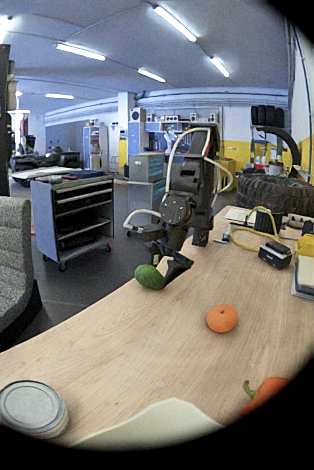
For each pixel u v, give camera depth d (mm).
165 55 3993
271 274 547
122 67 4959
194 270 629
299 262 504
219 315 375
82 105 10127
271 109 4563
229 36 2603
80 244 2432
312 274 423
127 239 2996
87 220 2406
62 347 358
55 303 1701
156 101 7499
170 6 2057
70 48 3503
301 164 2285
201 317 430
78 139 10699
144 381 281
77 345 366
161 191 3116
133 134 7832
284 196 1071
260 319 381
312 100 1203
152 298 516
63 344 366
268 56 2886
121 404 235
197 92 6486
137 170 2842
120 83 6575
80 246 2429
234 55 3343
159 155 3067
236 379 247
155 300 507
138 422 99
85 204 2248
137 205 2942
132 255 2558
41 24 2471
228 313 371
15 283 1331
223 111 6081
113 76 5773
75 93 7829
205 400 221
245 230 903
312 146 1406
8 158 2939
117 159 9357
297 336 290
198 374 280
